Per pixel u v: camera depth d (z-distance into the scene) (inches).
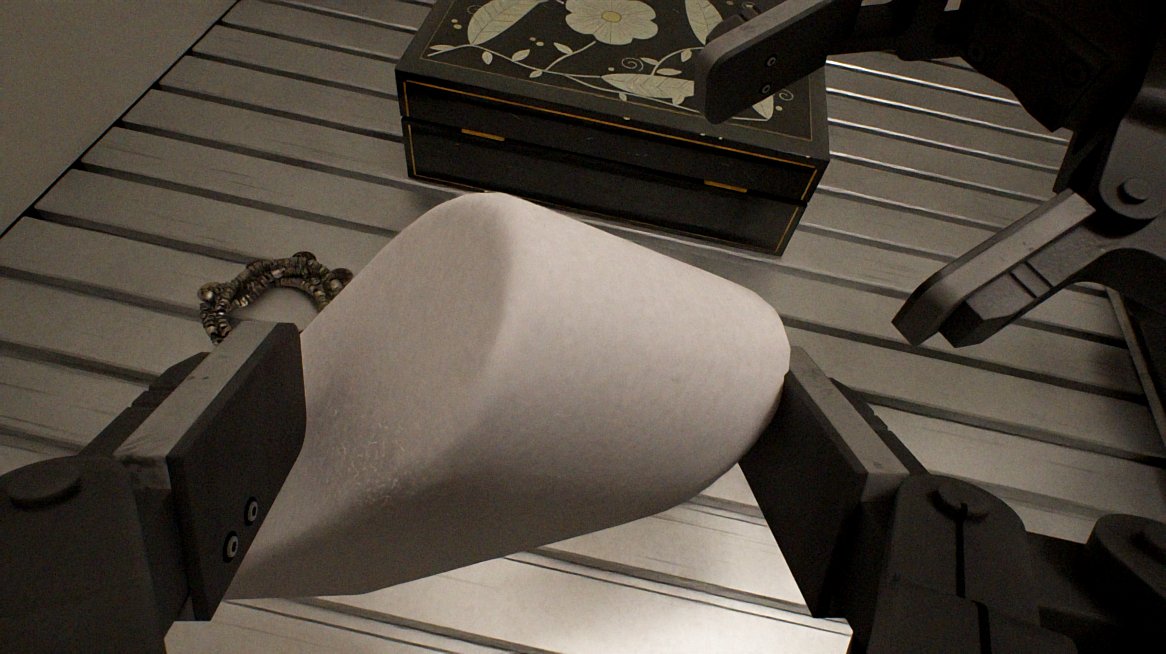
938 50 7.16
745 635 13.57
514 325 2.77
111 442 2.96
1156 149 5.26
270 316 16.62
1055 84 6.14
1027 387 18.22
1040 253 5.19
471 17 18.77
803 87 18.74
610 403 3.18
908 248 21.02
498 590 13.50
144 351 15.64
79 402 14.73
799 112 18.01
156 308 16.91
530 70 17.64
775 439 3.92
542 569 13.84
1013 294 5.07
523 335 2.78
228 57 22.39
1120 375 18.89
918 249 20.99
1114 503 16.42
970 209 22.39
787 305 18.91
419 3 25.89
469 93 17.33
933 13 6.72
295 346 4.00
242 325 3.79
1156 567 2.54
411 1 25.89
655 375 3.25
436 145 18.87
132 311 16.23
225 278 17.12
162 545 2.67
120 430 3.05
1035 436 17.71
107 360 15.40
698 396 3.47
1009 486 16.34
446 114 17.98
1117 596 2.56
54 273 16.59
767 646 13.49
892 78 26.85
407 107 18.01
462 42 18.01
